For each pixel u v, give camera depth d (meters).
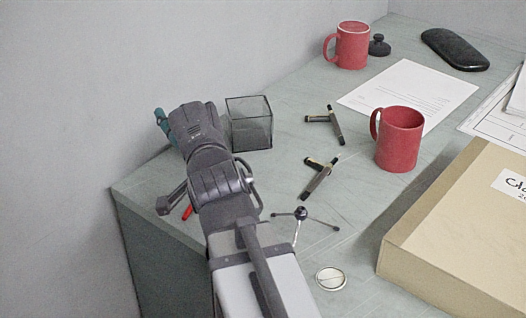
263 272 0.536
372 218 0.897
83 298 1.042
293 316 0.533
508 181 0.858
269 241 0.615
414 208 0.805
